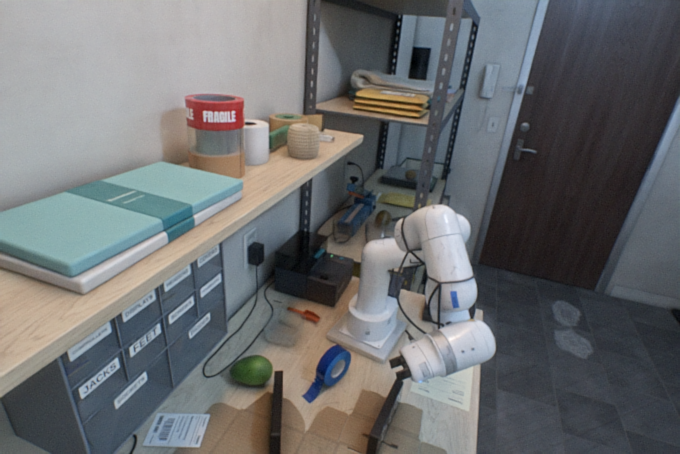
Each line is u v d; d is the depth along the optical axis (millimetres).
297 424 849
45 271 419
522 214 3057
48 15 522
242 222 622
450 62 1116
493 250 3249
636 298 2994
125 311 549
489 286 3051
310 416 872
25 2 494
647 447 1881
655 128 2556
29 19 502
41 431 562
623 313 2857
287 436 822
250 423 843
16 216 483
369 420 871
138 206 532
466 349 663
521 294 2982
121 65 641
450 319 759
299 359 1022
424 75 2101
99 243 441
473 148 2992
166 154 778
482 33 2683
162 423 829
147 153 732
